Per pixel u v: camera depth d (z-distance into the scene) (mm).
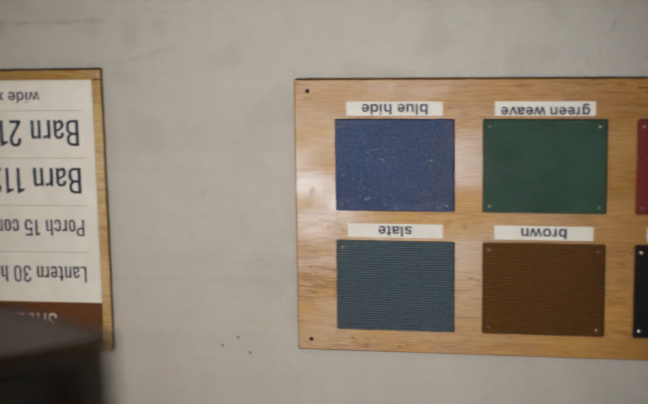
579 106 2732
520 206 2782
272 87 2860
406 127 2800
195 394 3007
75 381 168
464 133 2785
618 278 2774
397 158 2814
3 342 174
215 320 2970
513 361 2858
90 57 2926
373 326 2883
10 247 3021
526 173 2768
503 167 2775
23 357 164
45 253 3008
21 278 3028
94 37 2917
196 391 3006
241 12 2847
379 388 2924
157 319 2995
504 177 2778
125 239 2979
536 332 2818
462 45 2771
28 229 3006
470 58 2772
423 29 2780
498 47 2757
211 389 2998
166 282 2977
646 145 2714
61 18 2924
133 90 2920
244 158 2897
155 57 2898
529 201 2777
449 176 2800
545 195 2768
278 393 2970
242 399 2988
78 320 3019
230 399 2993
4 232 3018
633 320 2777
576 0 2713
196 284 2965
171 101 2908
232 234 2930
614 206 2751
